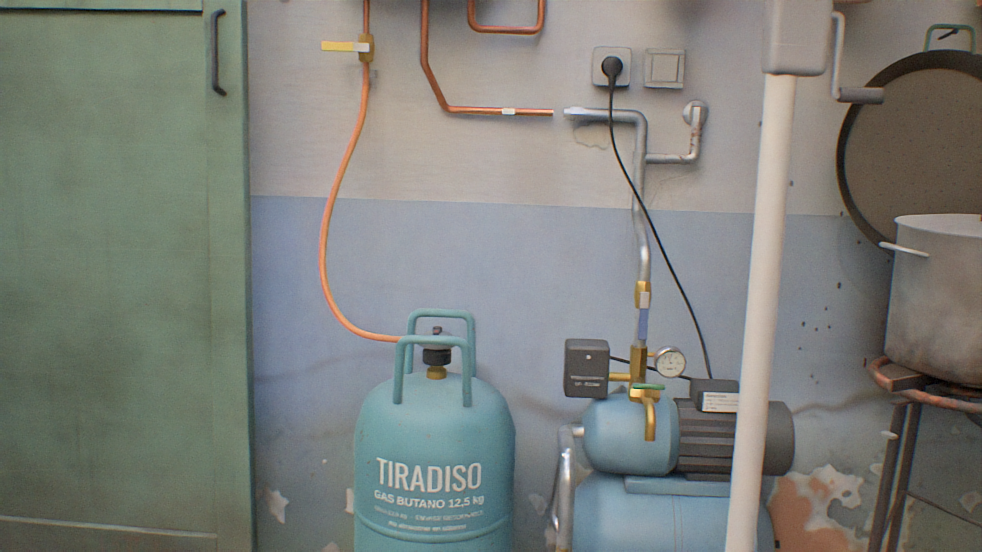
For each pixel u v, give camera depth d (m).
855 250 1.855
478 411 1.654
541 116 1.822
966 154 1.780
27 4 1.652
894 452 1.549
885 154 1.783
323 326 1.912
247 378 1.747
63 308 1.772
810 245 1.856
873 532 1.575
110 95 1.685
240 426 1.766
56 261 1.755
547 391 1.927
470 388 1.639
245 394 1.752
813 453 1.938
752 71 1.796
